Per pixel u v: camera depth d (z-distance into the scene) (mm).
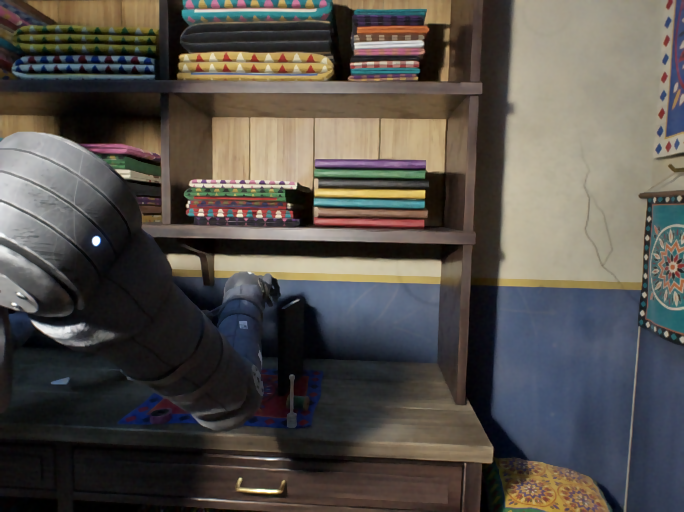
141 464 940
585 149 1291
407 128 1302
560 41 1270
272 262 1373
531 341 1347
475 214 1325
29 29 1060
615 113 1278
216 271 1386
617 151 1286
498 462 1258
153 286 357
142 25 1321
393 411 1026
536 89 1285
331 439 897
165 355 405
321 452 899
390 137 1307
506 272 1334
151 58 1064
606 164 1291
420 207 1100
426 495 909
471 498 908
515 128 1298
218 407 512
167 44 1035
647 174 1287
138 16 1320
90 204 301
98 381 1167
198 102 1154
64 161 297
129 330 351
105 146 1084
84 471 950
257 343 684
